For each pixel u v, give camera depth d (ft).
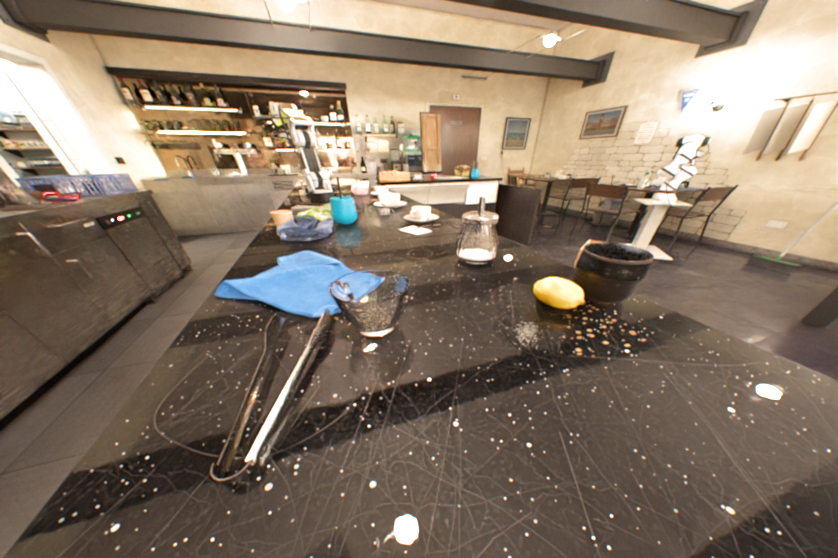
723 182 9.092
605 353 0.945
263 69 10.775
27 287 3.656
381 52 9.128
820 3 6.760
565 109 14.036
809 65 7.094
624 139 11.660
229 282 1.357
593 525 0.506
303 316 1.186
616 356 0.931
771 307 5.693
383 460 0.619
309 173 3.530
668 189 7.795
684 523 0.508
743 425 0.690
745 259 8.293
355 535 0.496
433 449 0.641
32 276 3.744
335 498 0.551
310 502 0.545
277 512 0.530
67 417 3.417
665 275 7.253
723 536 0.490
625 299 1.298
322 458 0.624
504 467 0.602
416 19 11.448
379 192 4.863
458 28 12.083
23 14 6.544
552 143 15.262
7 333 3.336
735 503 0.536
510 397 0.777
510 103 14.617
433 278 1.543
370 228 2.649
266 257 1.899
